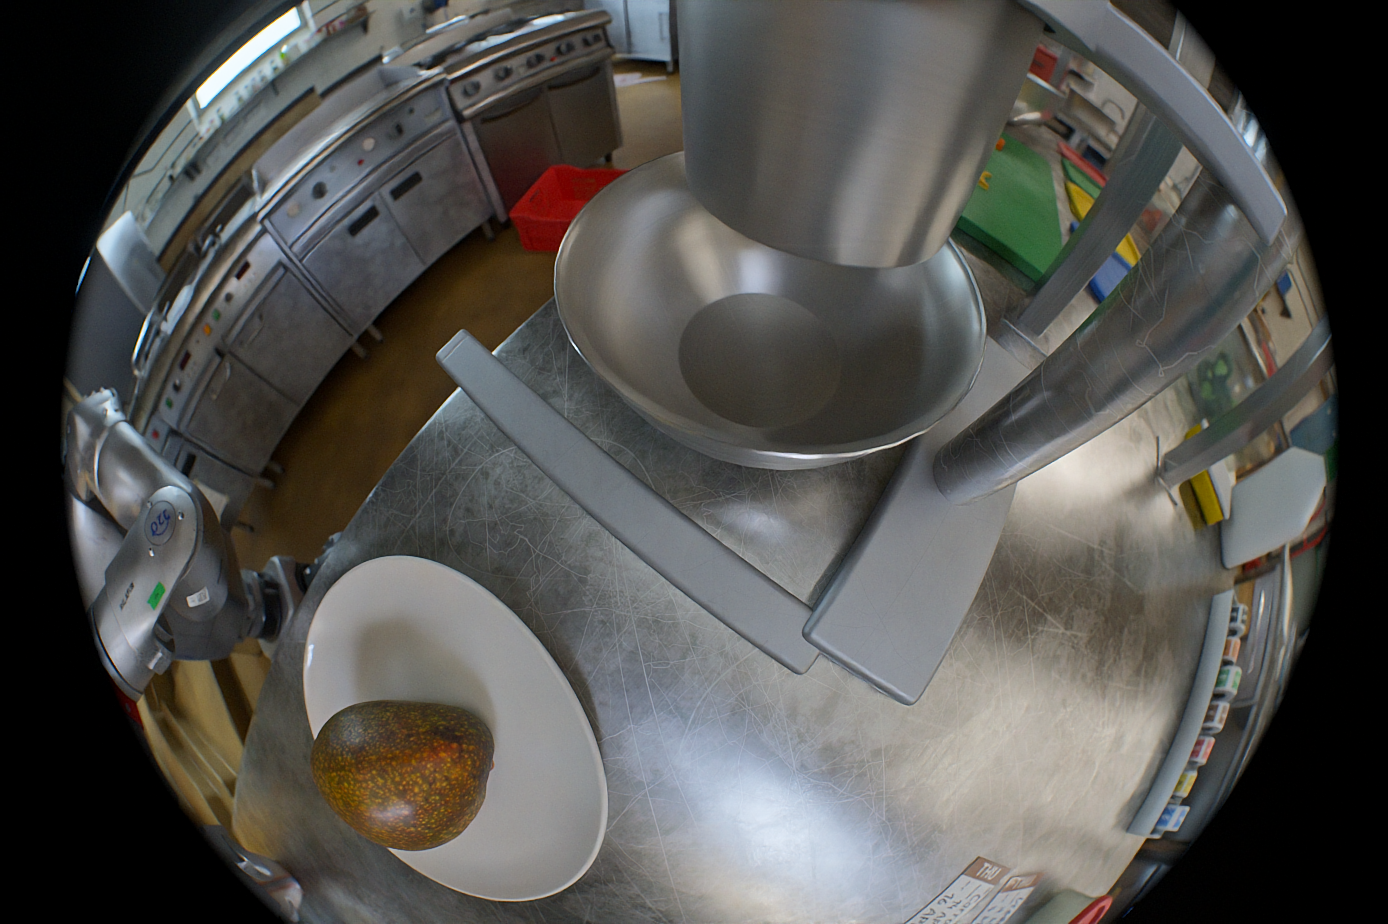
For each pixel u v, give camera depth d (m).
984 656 0.151
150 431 0.352
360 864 0.074
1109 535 0.169
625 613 0.168
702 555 0.167
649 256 0.206
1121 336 0.063
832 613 0.152
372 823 0.057
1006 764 0.122
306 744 0.113
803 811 0.126
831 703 0.149
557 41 1.027
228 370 0.664
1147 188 0.087
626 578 0.175
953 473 0.159
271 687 0.125
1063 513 0.179
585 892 0.102
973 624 0.159
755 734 0.145
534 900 0.094
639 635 0.164
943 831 0.109
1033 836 0.089
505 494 0.190
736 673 0.157
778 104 0.060
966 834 0.105
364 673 0.139
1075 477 0.188
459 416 0.209
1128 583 0.153
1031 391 0.106
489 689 0.144
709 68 0.062
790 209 0.083
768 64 0.053
